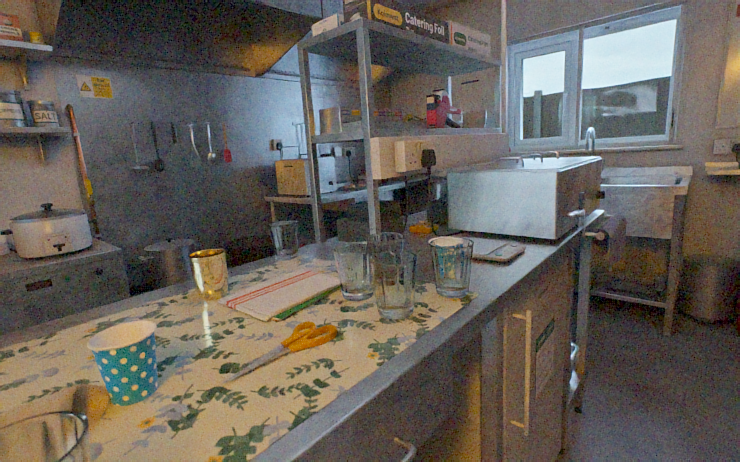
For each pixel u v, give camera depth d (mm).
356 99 3617
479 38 1551
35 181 1931
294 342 594
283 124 3024
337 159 3494
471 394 979
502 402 893
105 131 2136
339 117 1184
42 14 1828
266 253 2482
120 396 476
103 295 1687
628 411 1642
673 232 2113
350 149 3557
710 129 2381
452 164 1333
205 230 2615
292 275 920
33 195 1930
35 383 547
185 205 2500
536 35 2963
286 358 569
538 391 1120
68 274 1568
